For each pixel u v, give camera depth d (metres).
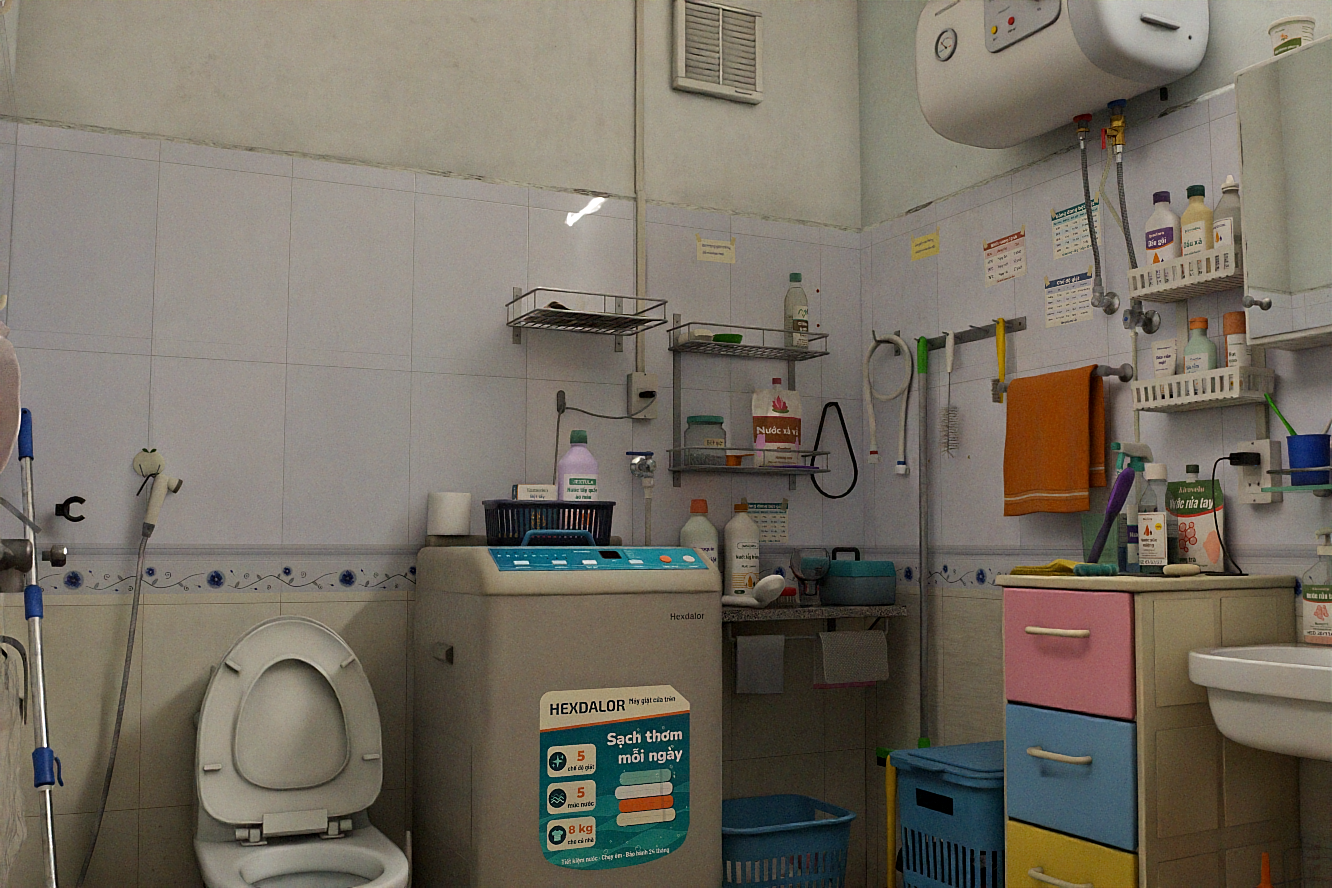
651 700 2.549
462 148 3.116
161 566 2.720
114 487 2.688
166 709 2.703
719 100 3.467
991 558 3.069
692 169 3.412
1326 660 2.082
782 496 3.454
